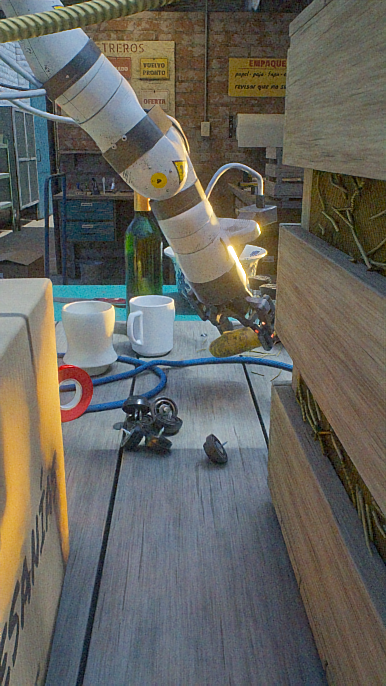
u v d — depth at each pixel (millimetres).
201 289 814
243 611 500
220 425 832
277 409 586
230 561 560
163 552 572
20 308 398
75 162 5292
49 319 475
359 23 330
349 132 350
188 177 752
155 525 612
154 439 738
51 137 5400
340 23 366
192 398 921
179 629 481
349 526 383
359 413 336
